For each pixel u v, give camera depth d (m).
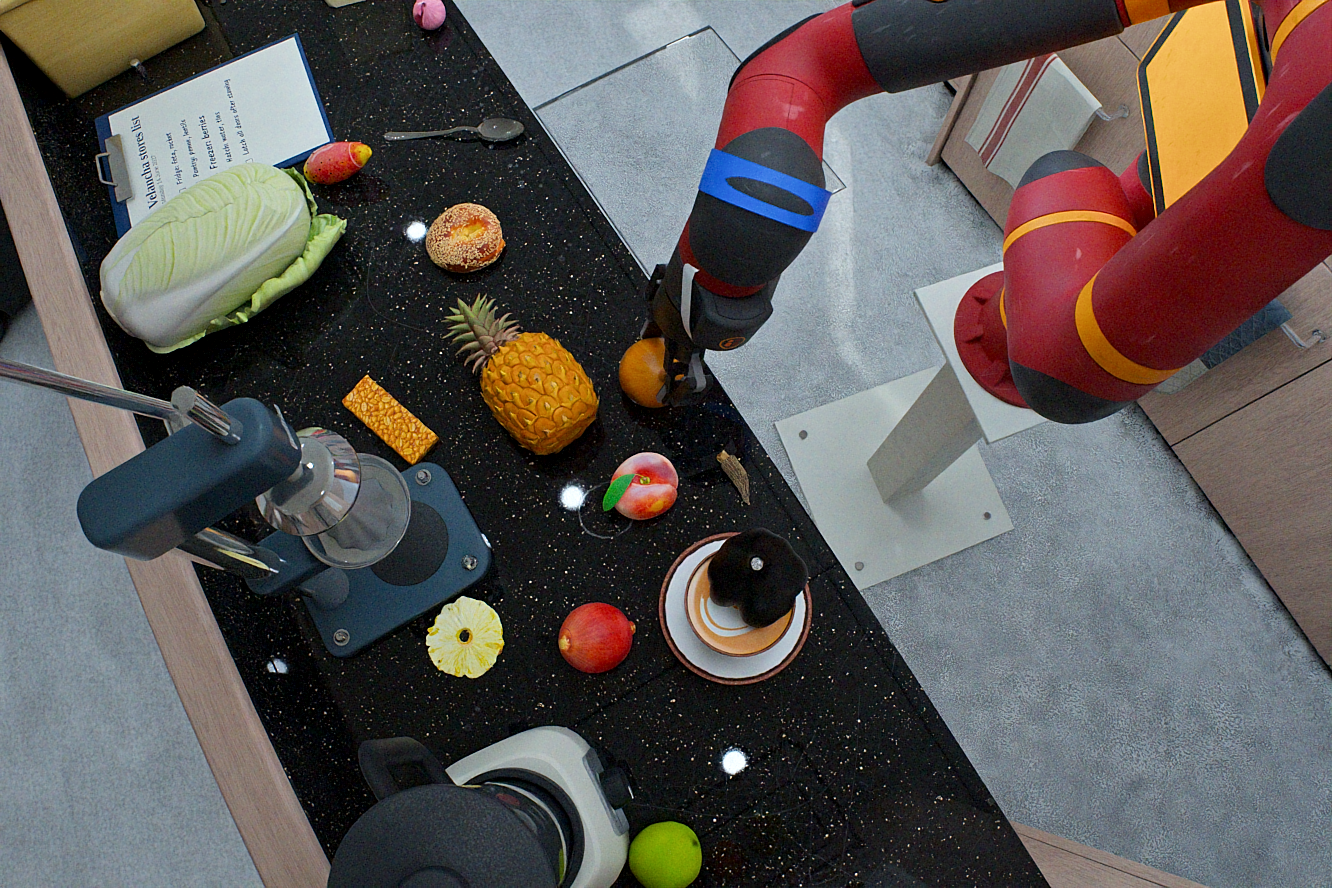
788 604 0.764
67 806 1.662
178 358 0.978
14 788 1.673
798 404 1.899
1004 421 1.094
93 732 1.708
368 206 1.033
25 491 1.872
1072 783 1.645
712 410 0.946
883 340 1.941
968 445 1.495
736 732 0.846
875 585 1.774
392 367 0.968
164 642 0.753
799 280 1.986
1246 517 1.680
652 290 0.852
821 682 0.858
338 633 0.852
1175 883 0.719
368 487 0.739
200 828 1.649
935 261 2.000
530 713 0.855
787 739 0.843
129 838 1.643
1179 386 1.602
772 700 0.854
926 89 2.152
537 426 0.850
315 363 0.972
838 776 0.831
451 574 0.880
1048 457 1.853
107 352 0.854
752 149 0.590
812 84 0.637
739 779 0.832
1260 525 1.652
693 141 2.110
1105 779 1.647
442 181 1.041
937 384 1.348
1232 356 1.504
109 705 1.725
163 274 0.857
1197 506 1.812
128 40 1.075
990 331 1.083
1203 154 0.657
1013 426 1.092
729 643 0.801
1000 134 1.691
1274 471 1.544
